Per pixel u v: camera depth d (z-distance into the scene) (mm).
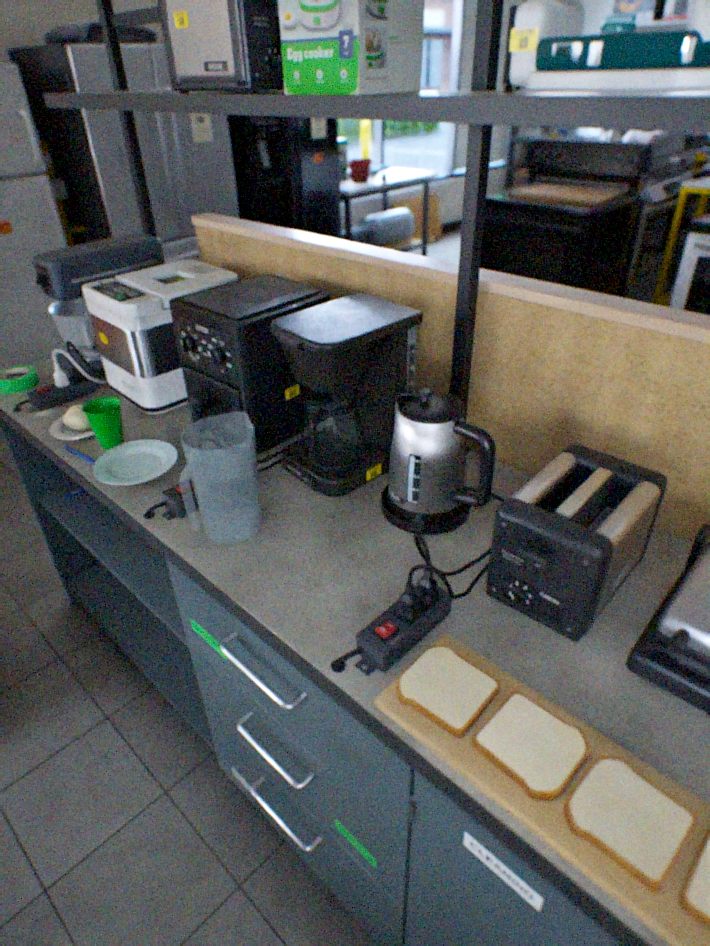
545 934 739
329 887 1318
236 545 1105
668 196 3925
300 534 1126
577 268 3577
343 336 1062
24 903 1432
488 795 711
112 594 2110
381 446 1282
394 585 1009
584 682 842
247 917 1396
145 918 1400
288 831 1221
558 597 870
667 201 4052
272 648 952
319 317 1146
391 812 913
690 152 5287
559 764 717
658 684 810
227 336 1214
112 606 2062
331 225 4652
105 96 1389
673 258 4695
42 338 3465
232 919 1393
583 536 816
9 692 1925
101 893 1445
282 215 4294
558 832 666
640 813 668
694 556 938
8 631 2137
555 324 1098
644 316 979
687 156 5083
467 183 1058
